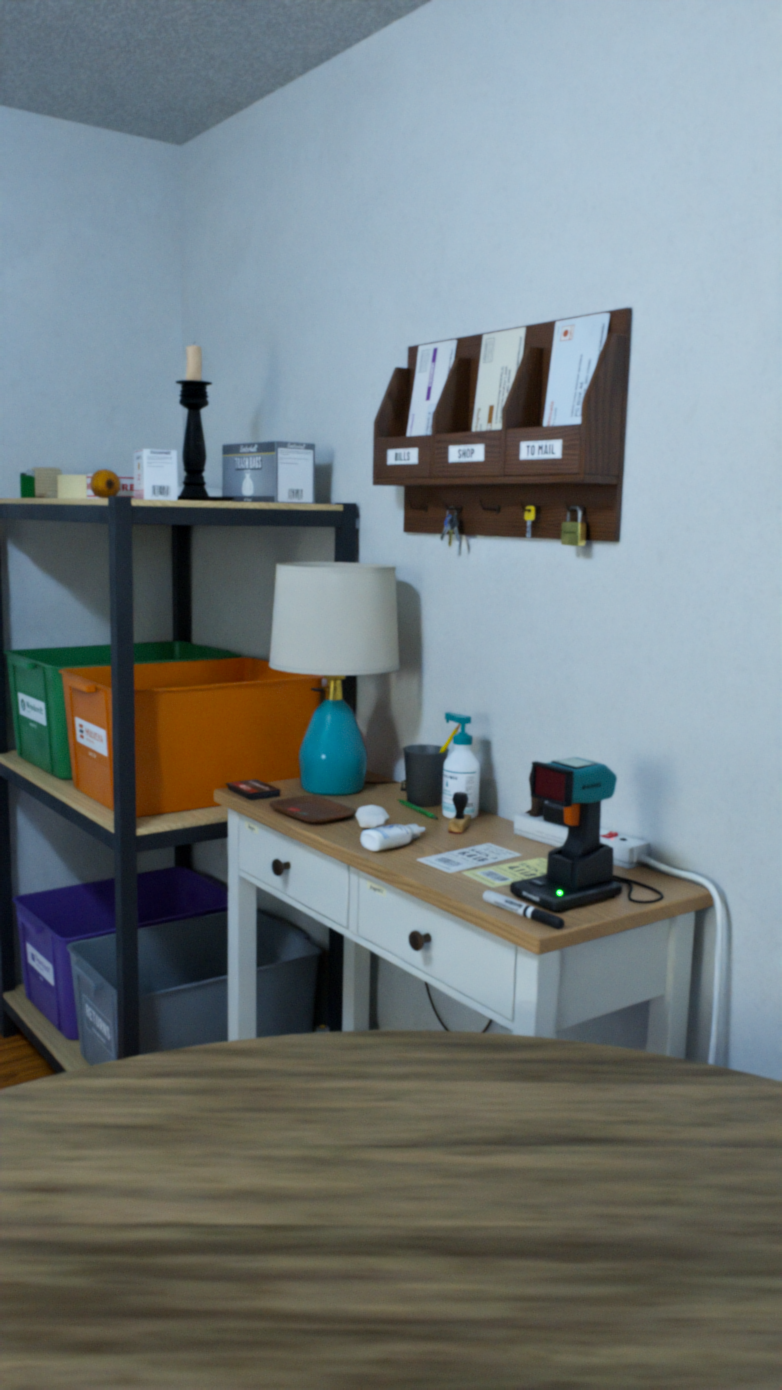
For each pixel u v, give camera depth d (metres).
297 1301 0.817
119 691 2.001
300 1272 0.848
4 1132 1.028
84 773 2.280
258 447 2.233
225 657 2.584
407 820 1.904
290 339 2.417
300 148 2.329
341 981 2.388
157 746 2.129
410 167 2.038
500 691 1.945
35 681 2.460
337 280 2.255
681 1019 1.609
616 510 1.682
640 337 1.634
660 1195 0.955
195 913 2.628
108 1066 1.154
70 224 2.639
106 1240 0.880
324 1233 0.894
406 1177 0.972
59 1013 2.530
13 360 2.608
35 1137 1.021
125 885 2.062
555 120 1.738
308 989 2.403
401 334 2.097
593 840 1.531
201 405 2.216
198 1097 1.097
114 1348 0.767
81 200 2.645
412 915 1.632
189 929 2.583
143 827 2.076
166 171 2.754
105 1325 0.788
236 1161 0.991
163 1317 0.798
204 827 2.142
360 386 2.218
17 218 2.568
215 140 2.620
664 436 1.612
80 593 2.781
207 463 2.777
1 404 2.607
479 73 1.870
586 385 1.685
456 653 2.036
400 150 2.058
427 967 1.612
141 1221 0.904
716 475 1.543
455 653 2.038
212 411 2.735
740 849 1.558
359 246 2.185
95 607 2.809
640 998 1.567
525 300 1.822
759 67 1.441
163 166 2.748
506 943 1.464
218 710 2.188
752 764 1.531
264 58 2.220
